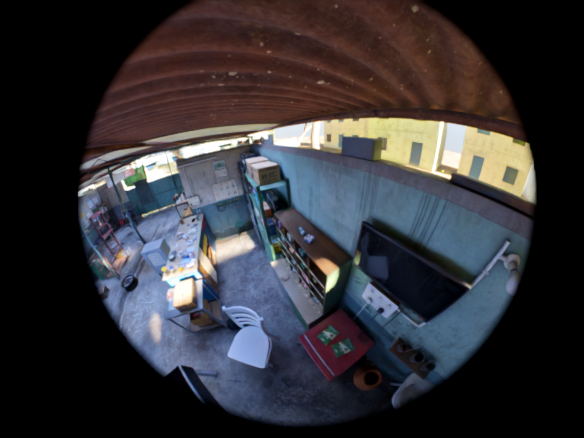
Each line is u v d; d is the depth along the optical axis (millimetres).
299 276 1401
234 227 3324
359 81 239
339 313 1062
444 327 340
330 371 601
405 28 64
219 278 2177
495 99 90
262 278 2274
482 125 168
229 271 2355
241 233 3451
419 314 416
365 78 228
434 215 403
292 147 1243
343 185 811
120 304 924
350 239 881
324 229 1137
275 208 1666
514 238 143
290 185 1499
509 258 147
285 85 290
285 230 1349
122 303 969
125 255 1981
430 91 198
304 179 1198
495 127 138
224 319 1494
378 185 604
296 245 1183
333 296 1020
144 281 1636
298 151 1153
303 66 210
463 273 303
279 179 1603
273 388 730
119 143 397
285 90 348
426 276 392
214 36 84
